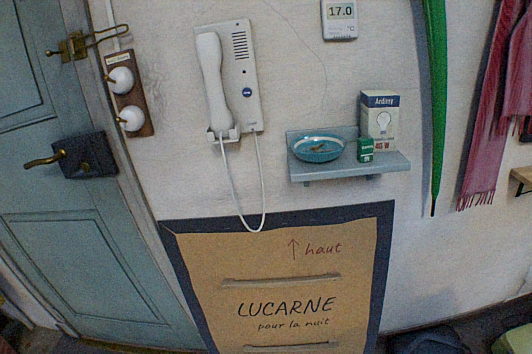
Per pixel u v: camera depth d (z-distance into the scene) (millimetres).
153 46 448
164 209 631
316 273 687
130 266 744
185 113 515
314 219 632
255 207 626
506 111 449
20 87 469
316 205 625
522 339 662
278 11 425
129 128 485
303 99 505
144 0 405
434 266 752
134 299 844
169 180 591
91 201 623
